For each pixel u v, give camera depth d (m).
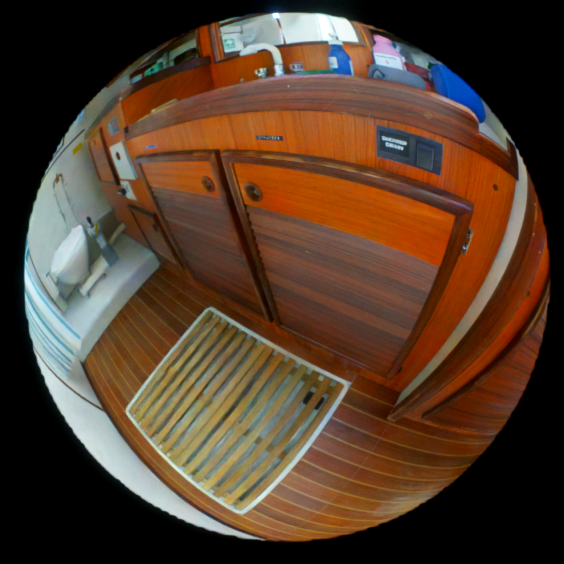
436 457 0.524
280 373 0.887
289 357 0.936
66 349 0.601
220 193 0.514
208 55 0.615
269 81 0.263
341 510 0.470
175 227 0.808
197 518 0.349
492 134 0.176
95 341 1.048
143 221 1.006
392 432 0.662
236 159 0.413
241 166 0.430
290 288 0.645
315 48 0.467
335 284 0.525
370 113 0.235
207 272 0.918
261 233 0.553
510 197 0.180
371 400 0.761
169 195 0.682
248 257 0.655
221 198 0.525
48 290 0.988
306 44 0.454
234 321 1.062
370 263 0.427
